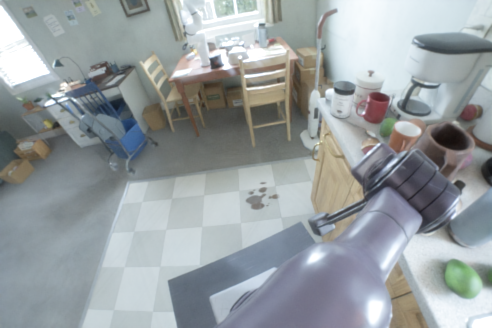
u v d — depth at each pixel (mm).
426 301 352
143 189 1967
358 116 785
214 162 2054
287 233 686
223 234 1518
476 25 596
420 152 197
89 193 2062
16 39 2110
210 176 1937
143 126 2609
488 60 493
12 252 1675
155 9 2046
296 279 74
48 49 2230
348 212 213
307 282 71
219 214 1644
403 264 422
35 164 2711
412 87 621
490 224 329
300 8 2090
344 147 701
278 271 90
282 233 689
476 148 575
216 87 2527
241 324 66
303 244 649
